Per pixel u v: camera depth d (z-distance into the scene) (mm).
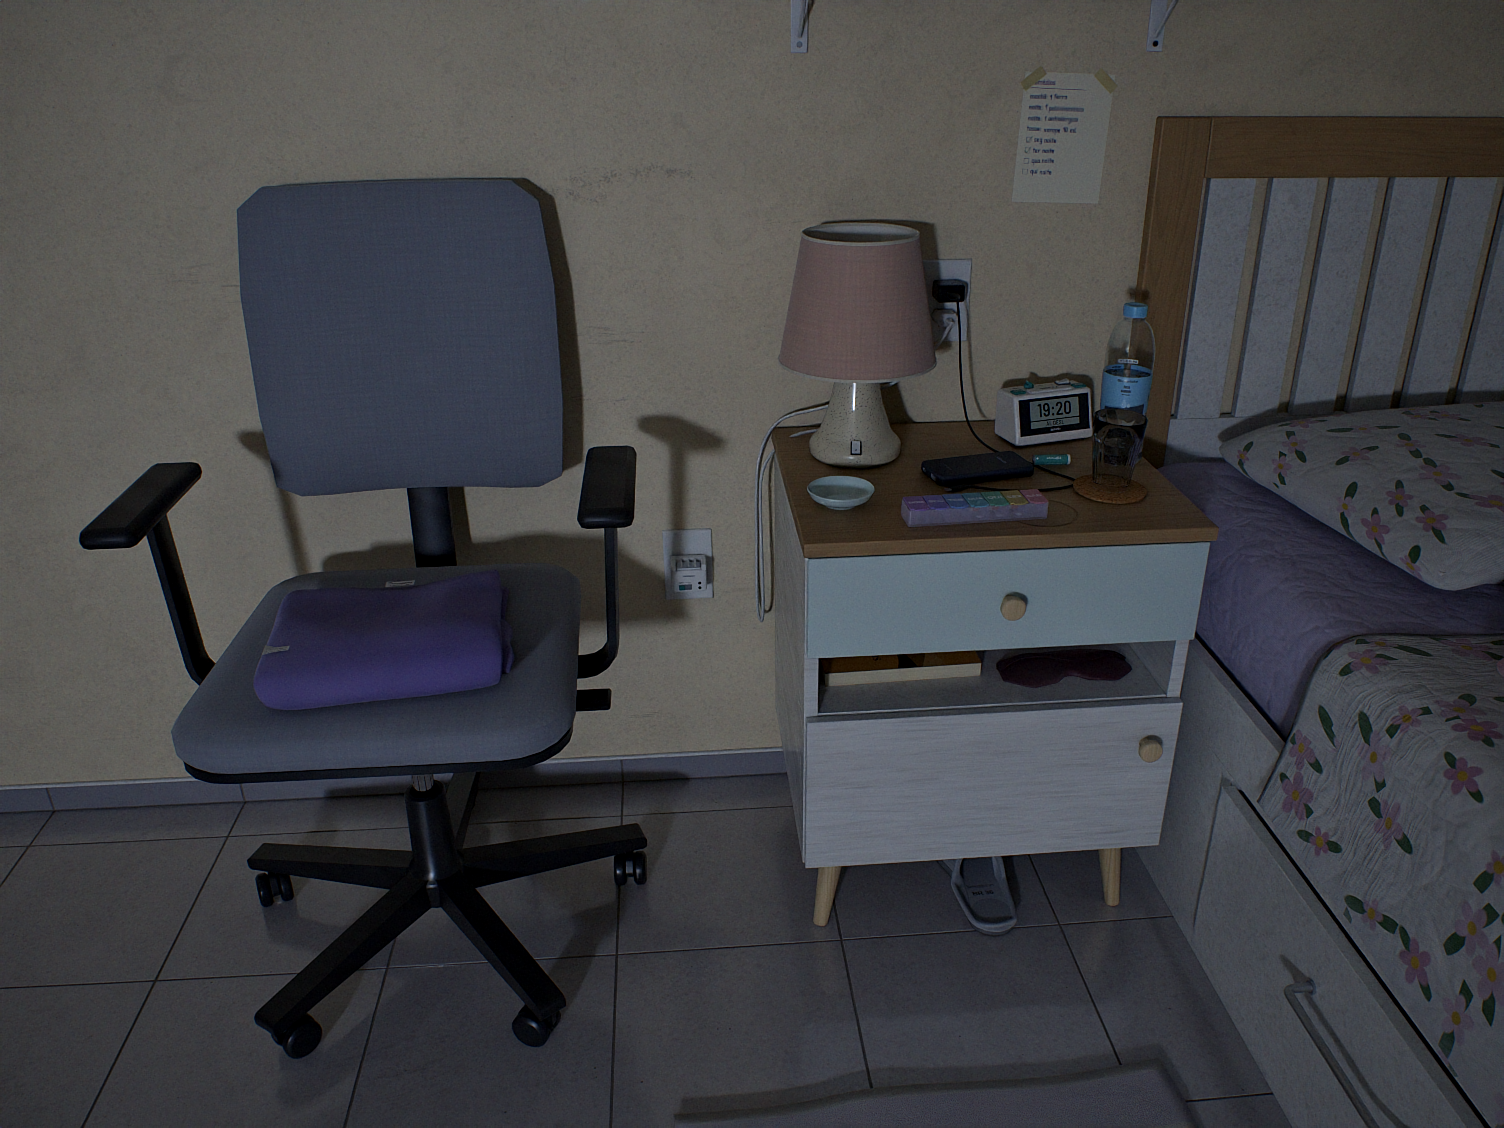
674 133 1569
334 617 1426
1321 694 1266
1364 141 1613
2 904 1724
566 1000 1557
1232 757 1461
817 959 1622
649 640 1894
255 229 1508
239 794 1944
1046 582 1422
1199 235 1668
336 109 1520
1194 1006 1536
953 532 1396
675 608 1873
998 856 1727
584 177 1584
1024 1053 1471
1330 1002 1217
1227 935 1452
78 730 1876
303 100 1512
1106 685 1550
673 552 1823
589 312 1662
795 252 1650
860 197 1626
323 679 1303
